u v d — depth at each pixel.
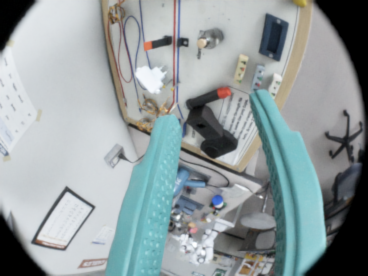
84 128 0.558
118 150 0.773
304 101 0.891
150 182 0.060
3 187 0.197
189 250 2.013
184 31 0.312
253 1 0.180
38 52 0.244
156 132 0.082
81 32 0.350
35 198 0.360
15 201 0.249
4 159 0.213
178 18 0.291
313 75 0.707
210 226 2.353
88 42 0.400
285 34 0.184
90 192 0.712
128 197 0.058
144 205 0.053
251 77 0.312
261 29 0.219
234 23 0.242
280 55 0.222
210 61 0.340
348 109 0.568
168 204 0.064
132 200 0.056
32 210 0.337
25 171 0.312
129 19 0.342
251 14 0.206
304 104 0.906
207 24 0.273
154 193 0.057
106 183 0.834
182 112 0.513
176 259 4.622
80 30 0.341
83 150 0.590
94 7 0.326
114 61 0.497
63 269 0.484
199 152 0.618
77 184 0.602
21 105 0.256
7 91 0.187
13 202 0.237
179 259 4.609
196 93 0.431
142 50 0.409
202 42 0.222
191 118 0.432
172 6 0.271
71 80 0.414
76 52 0.378
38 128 0.346
